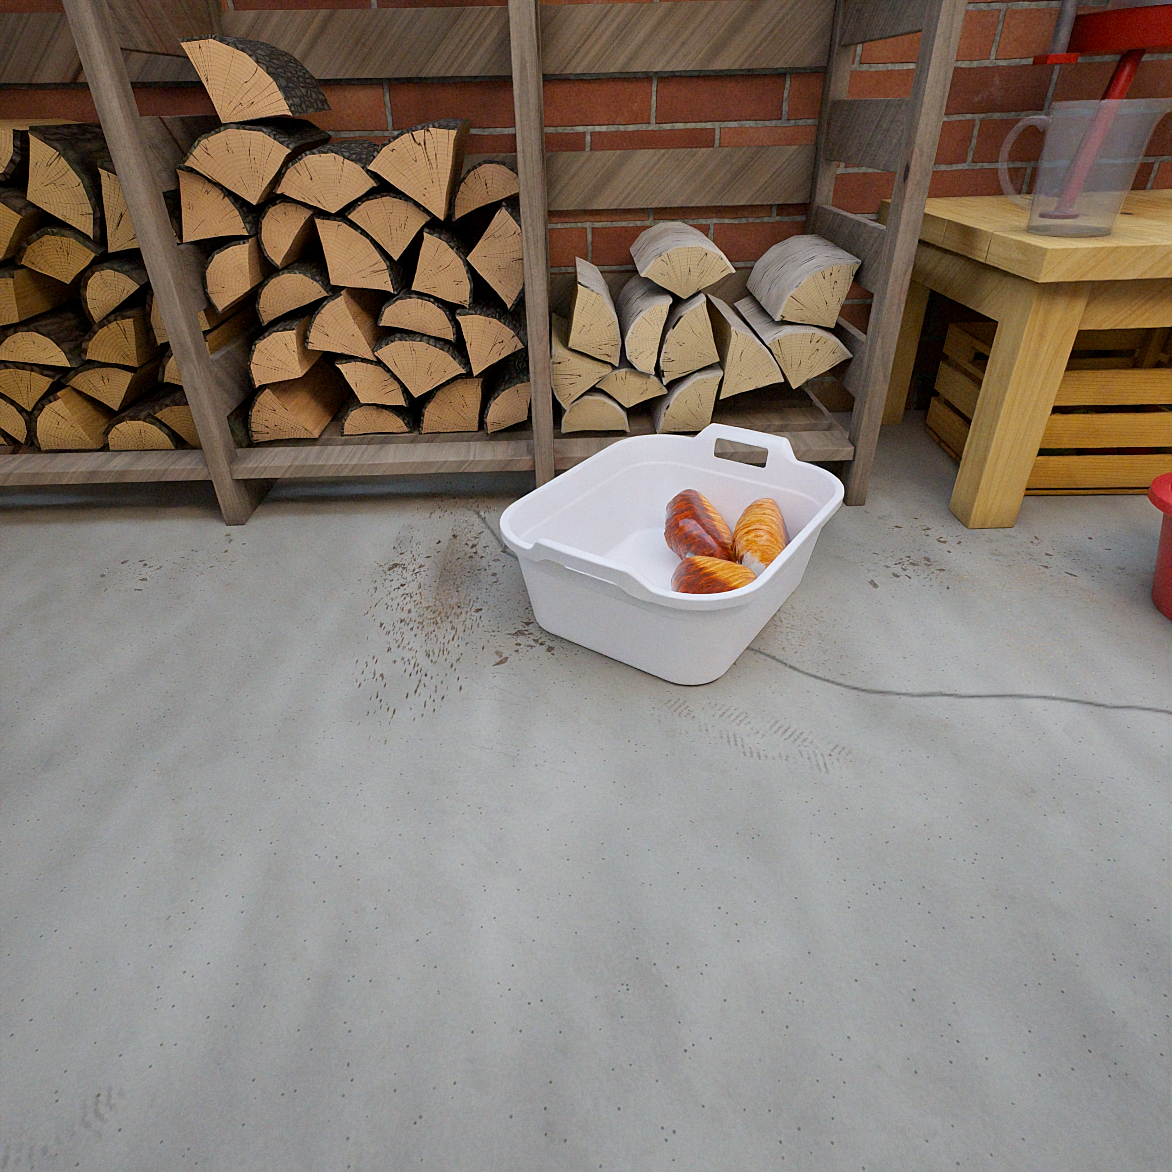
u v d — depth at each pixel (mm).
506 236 1103
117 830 703
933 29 904
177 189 1136
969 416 1305
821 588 1023
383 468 1175
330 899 636
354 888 645
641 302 1193
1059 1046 528
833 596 1006
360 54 1225
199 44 958
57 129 1068
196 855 678
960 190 1376
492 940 602
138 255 1165
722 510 1101
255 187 1036
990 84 1292
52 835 701
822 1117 494
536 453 1163
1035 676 860
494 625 966
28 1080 525
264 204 1141
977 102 1305
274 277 1132
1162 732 782
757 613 864
